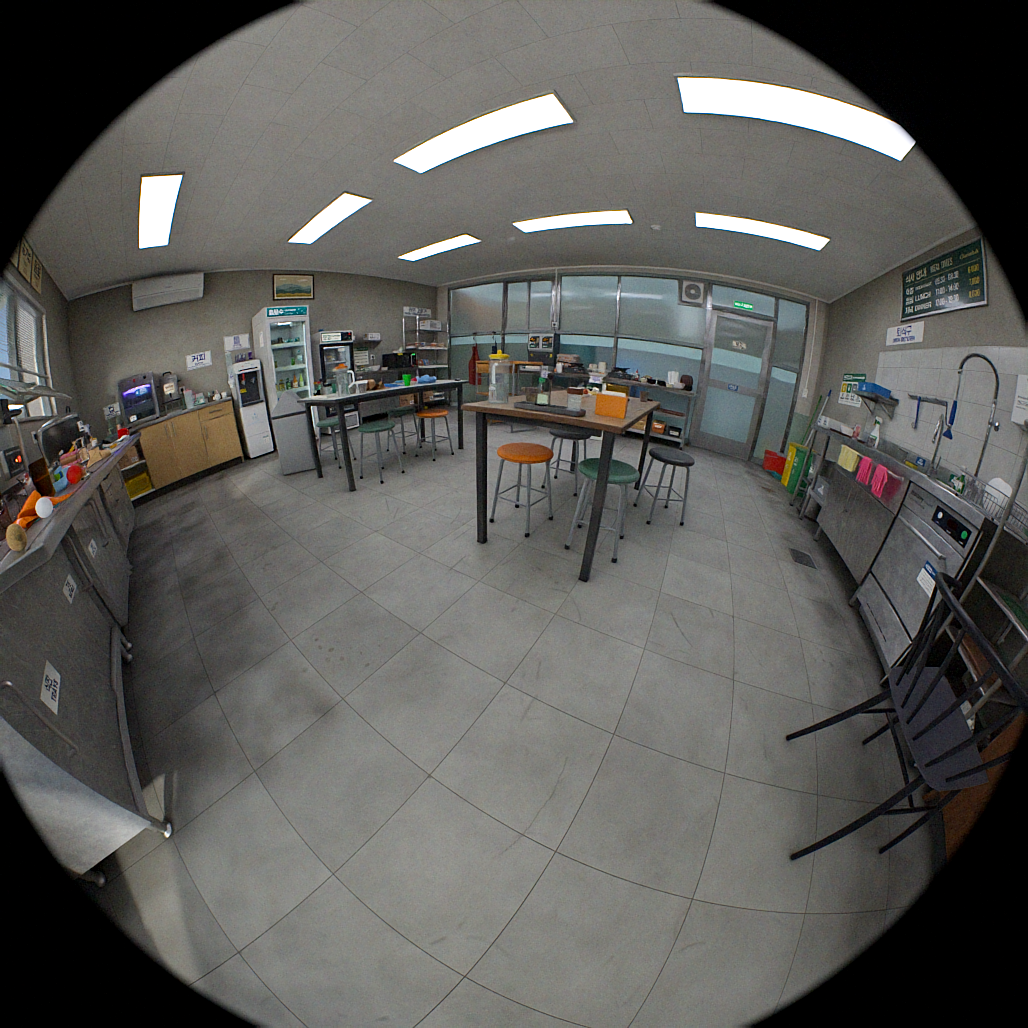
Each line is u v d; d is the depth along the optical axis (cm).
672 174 123.1
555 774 69.7
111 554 82.2
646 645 111.0
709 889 32.6
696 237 215.0
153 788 35.7
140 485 207.9
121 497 133.9
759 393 339.5
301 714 78.3
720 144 72.7
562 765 72.0
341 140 90.5
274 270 283.5
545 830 55.3
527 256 373.4
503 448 175.3
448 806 60.7
